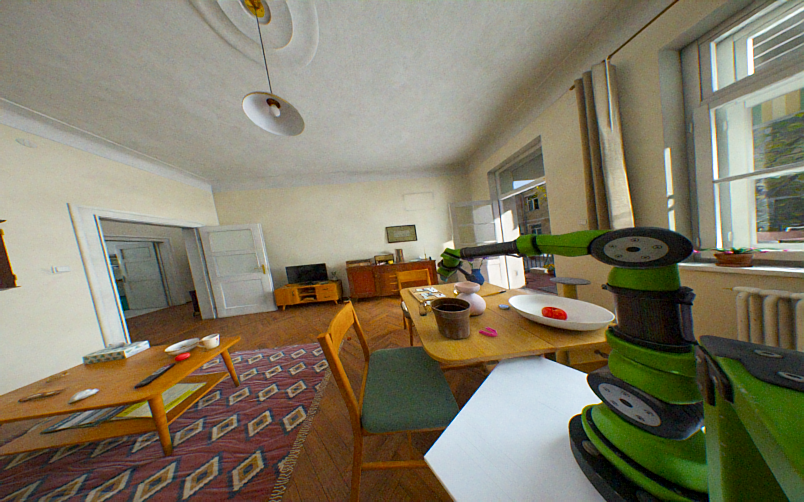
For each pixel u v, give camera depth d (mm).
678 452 204
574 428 309
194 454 771
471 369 1132
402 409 567
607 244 222
